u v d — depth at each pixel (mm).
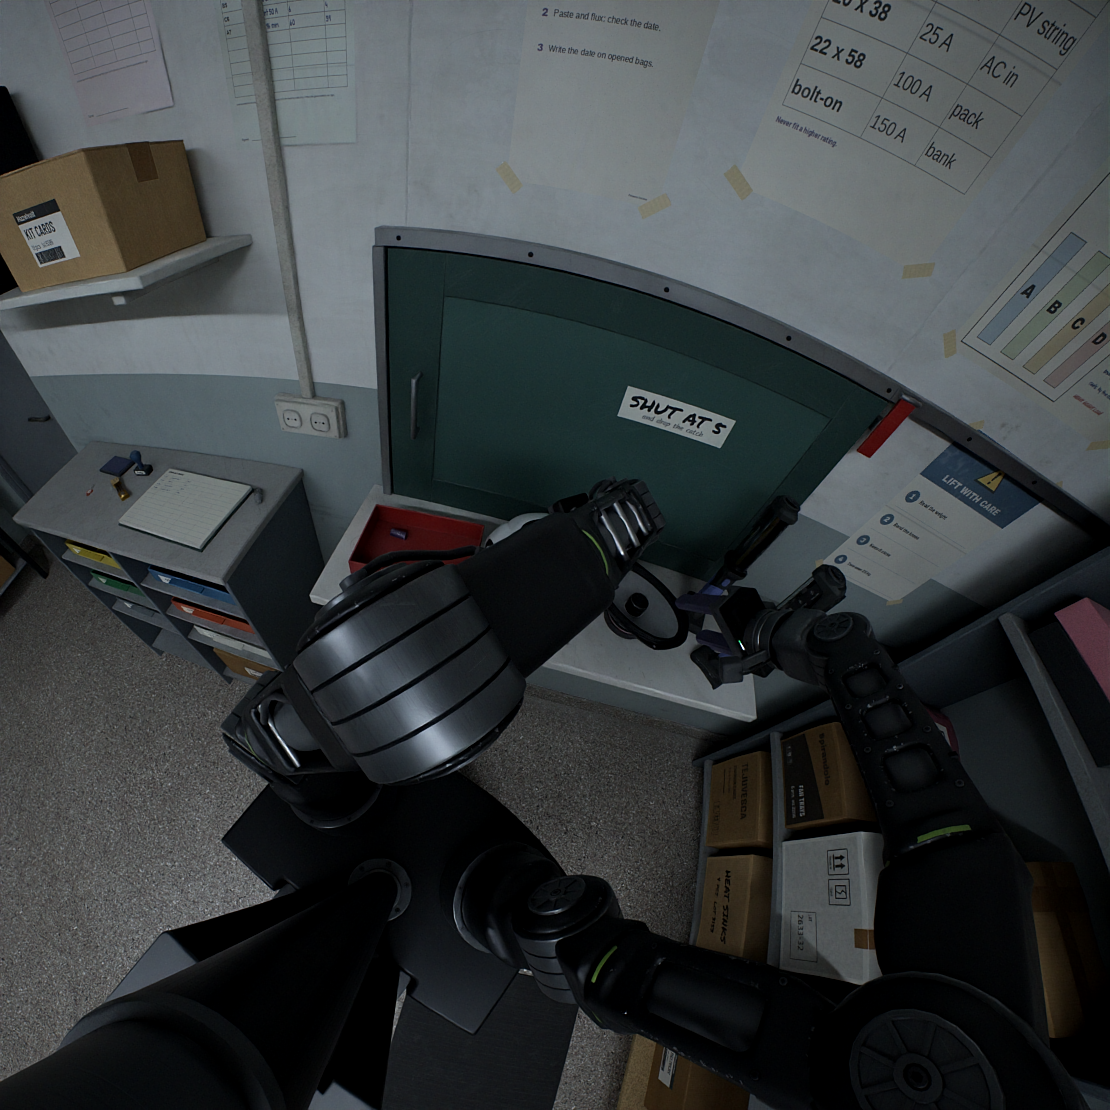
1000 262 229
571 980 268
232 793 1411
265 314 629
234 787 1424
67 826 1237
